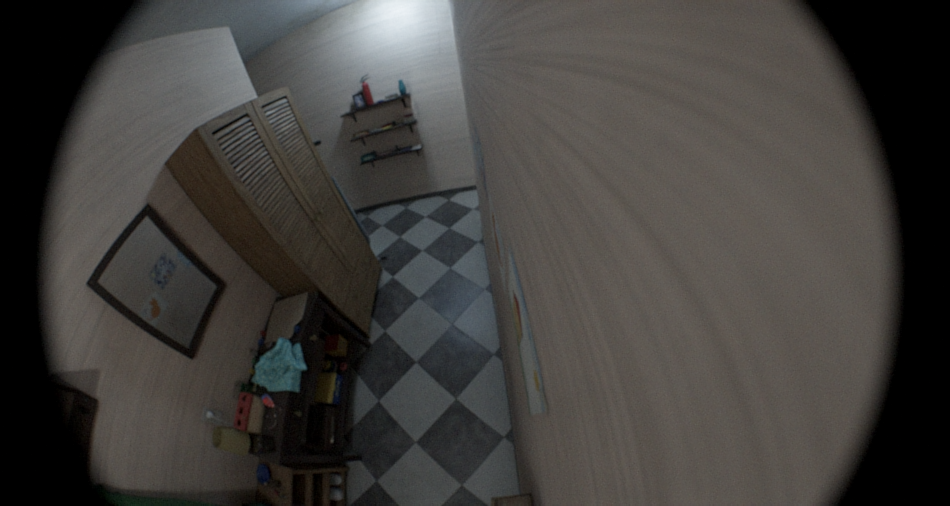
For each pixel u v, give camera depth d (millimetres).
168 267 521
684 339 51
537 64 115
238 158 690
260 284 1151
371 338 1899
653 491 52
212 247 799
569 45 73
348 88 1857
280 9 677
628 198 72
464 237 2528
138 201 339
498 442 1293
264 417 772
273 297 1255
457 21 585
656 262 63
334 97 1897
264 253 1012
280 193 1001
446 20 1447
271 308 1222
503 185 388
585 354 133
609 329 101
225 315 851
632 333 81
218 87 634
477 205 2873
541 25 87
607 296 101
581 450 138
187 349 566
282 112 941
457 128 2418
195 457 408
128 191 277
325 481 975
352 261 1770
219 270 843
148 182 375
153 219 425
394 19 1370
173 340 500
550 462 245
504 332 1003
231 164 654
